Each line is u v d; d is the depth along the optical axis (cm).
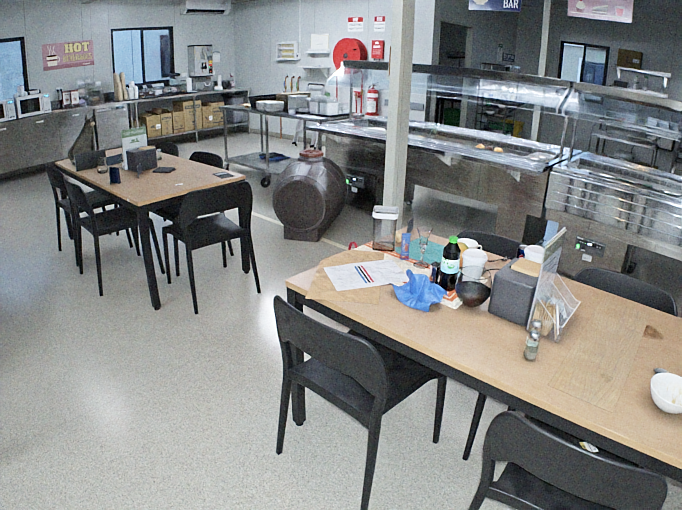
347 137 440.2
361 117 496.1
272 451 187.3
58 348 241.9
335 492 169.0
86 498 154.1
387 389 135.5
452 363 130.3
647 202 272.4
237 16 819.8
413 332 142.4
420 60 604.5
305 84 759.8
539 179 327.7
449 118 865.3
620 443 101.1
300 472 177.6
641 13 580.0
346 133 402.0
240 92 880.6
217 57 832.9
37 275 323.0
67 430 185.9
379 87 664.0
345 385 161.0
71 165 344.6
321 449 189.5
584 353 131.5
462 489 169.9
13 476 156.5
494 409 212.7
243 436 194.2
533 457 100.3
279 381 229.8
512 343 137.2
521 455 103.5
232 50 852.3
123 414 200.1
